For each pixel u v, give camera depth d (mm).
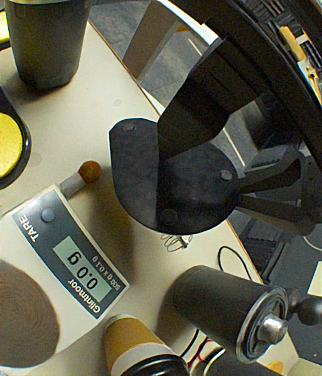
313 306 154
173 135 75
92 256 160
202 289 176
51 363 135
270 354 339
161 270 216
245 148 1623
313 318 146
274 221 101
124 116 210
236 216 1478
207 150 140
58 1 67
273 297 131
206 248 252
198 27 297
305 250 921
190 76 50
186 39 1423
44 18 76
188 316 177
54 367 135
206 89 52
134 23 1169
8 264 106
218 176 126
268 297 133
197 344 232
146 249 210
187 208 110
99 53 198
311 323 147
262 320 126
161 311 210
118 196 111
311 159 92
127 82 215
